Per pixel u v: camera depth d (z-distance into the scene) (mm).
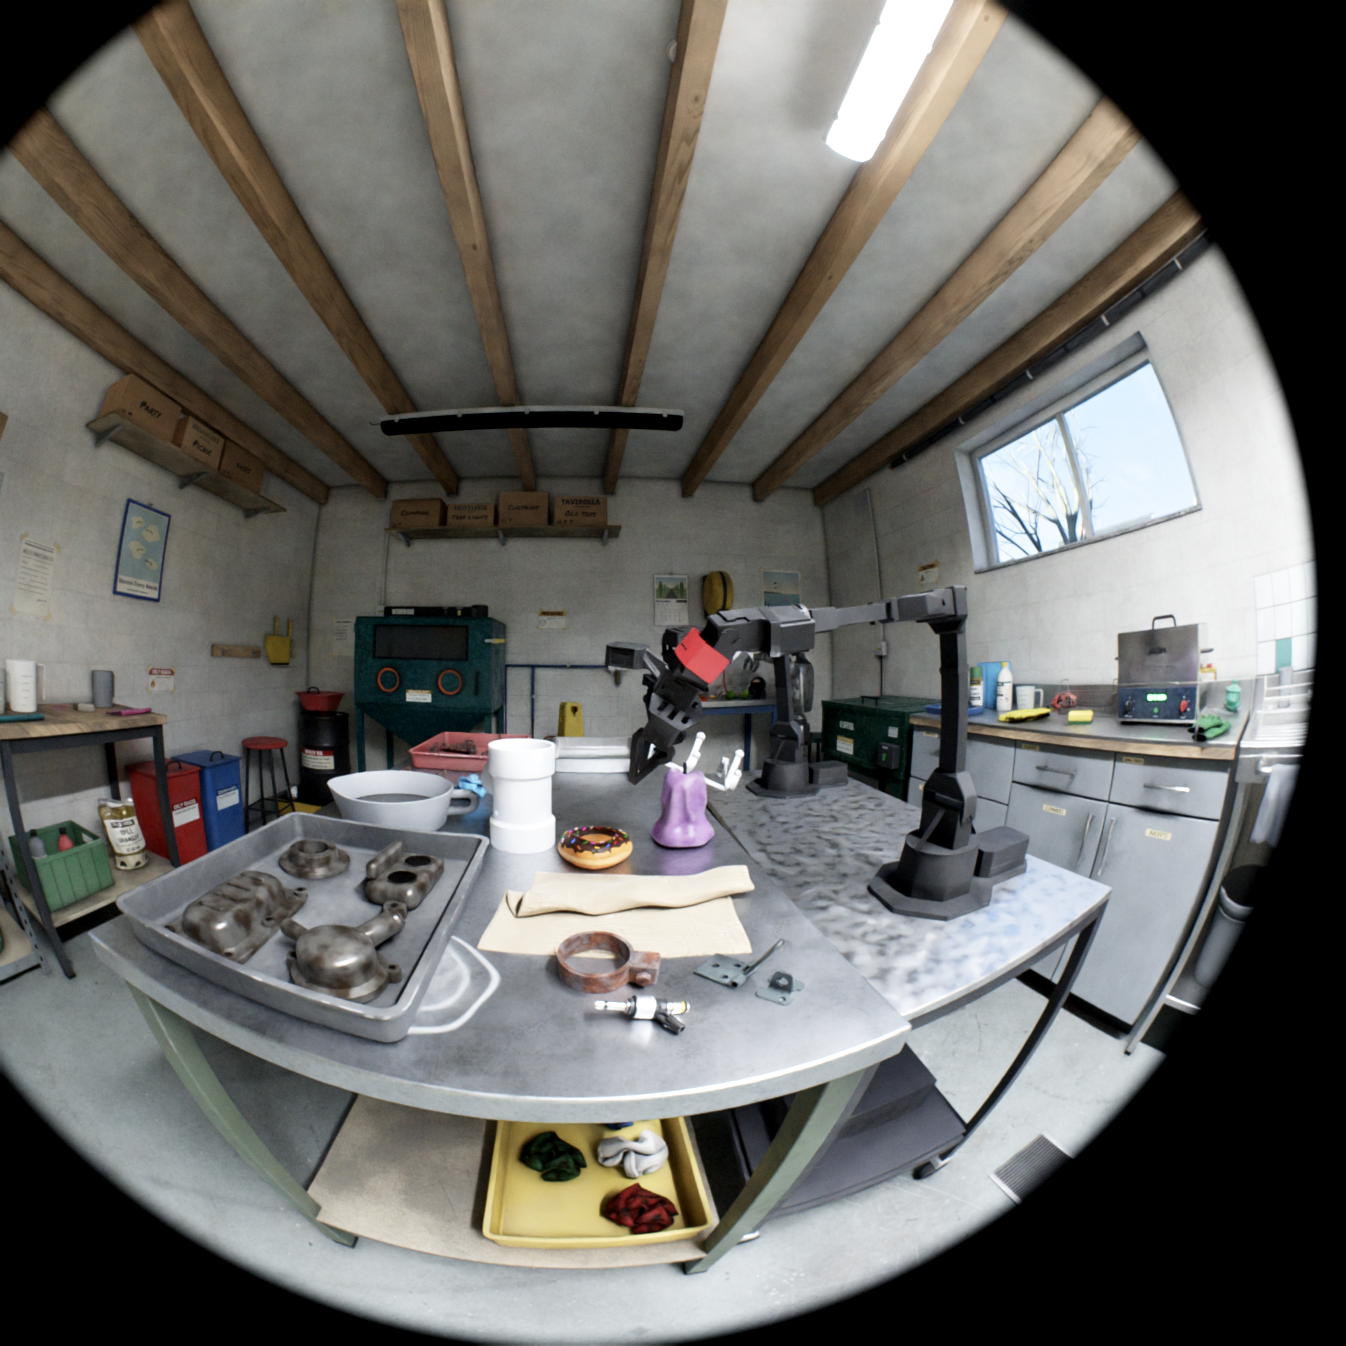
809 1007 240
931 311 1204
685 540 3415
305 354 1718
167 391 1509
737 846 609
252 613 2573
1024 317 1027
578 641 3330
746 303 1501
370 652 2694
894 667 2505
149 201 566
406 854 503
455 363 1970
